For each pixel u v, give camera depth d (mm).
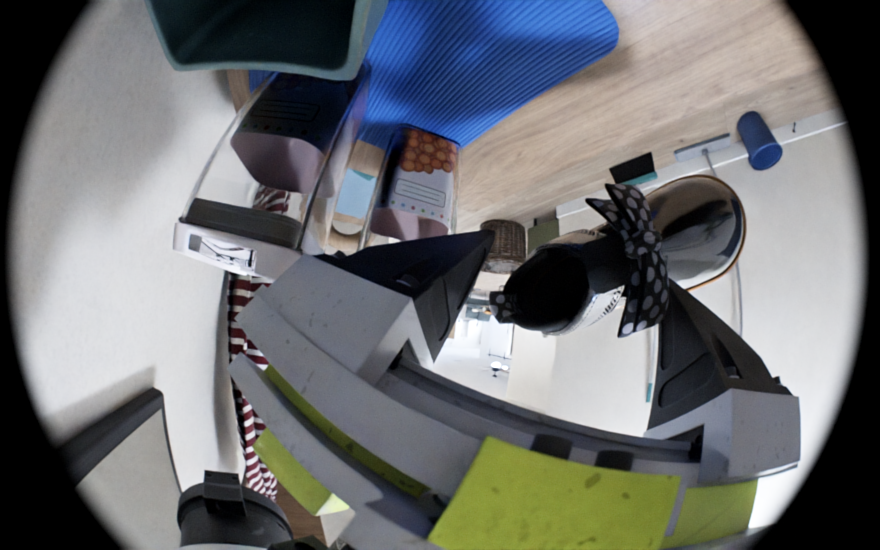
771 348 287
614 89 116
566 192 1560
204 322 254
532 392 3828
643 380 888
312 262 67
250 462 232
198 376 222
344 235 299
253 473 232
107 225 57
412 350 62
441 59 126
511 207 1935
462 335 3869
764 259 412
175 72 74
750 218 498
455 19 96
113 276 67
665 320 63
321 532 354
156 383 114
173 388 147
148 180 95
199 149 159
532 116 166
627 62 92
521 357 4335
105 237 56
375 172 283
